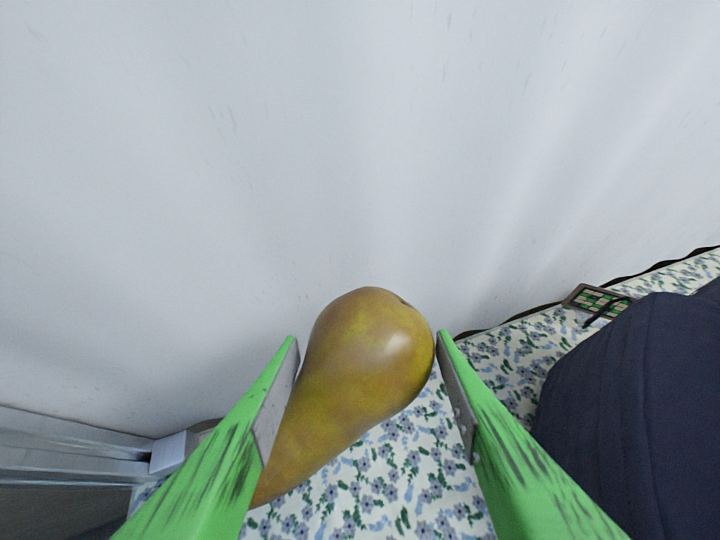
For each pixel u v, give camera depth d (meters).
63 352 0.202
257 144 0.140
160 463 0.327
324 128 0.141
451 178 0.197
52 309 0.167
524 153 0.194
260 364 0.305
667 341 0.213
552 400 0.311
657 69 0.176
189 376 0.272
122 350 0.214
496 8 0.128
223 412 0.372
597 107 0.191
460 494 0.321
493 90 0.156
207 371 0.273
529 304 0.456
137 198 0.139
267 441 0.093
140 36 0.102
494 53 0.142
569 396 0.280
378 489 0.328
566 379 0.302
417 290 0.302
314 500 0.325
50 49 0.095
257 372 0.314
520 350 0.429
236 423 0.085
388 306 0.116
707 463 0.157
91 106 0.109
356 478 0.336
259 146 0.141
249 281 0.211
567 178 0.235
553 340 0.437
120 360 0.224
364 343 0.107
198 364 0.258
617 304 0.426
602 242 0.363
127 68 0.106
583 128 0.201
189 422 0.375
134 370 0.240
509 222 0.259
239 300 0.220
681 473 0.161
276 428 0.101
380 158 0.162
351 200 0.178
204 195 0.152
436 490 0.325
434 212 0.218
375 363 0.104
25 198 0.120
